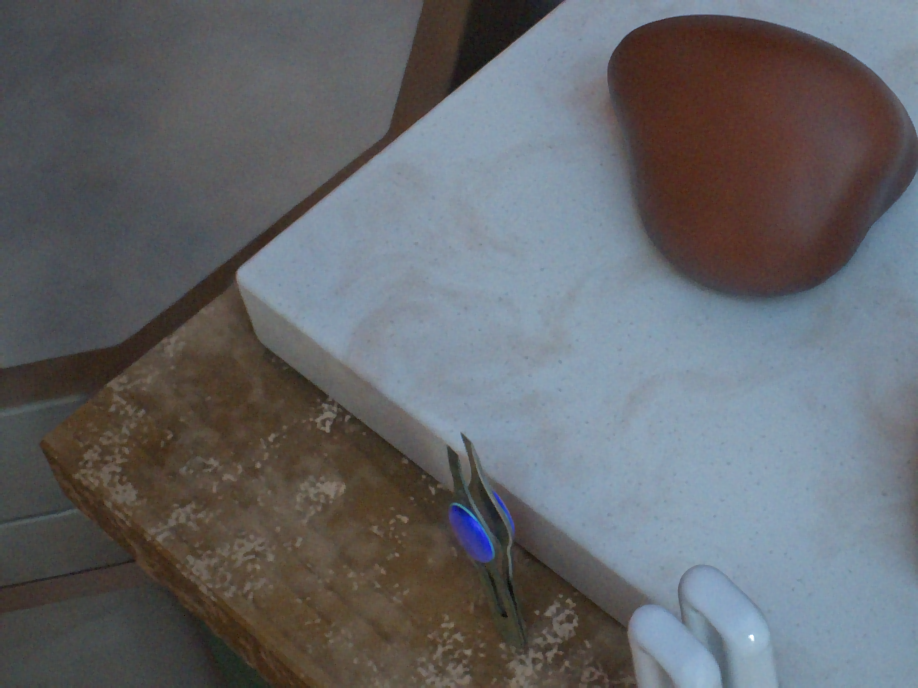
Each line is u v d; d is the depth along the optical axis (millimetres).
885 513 672
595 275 729
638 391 702
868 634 649
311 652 696
